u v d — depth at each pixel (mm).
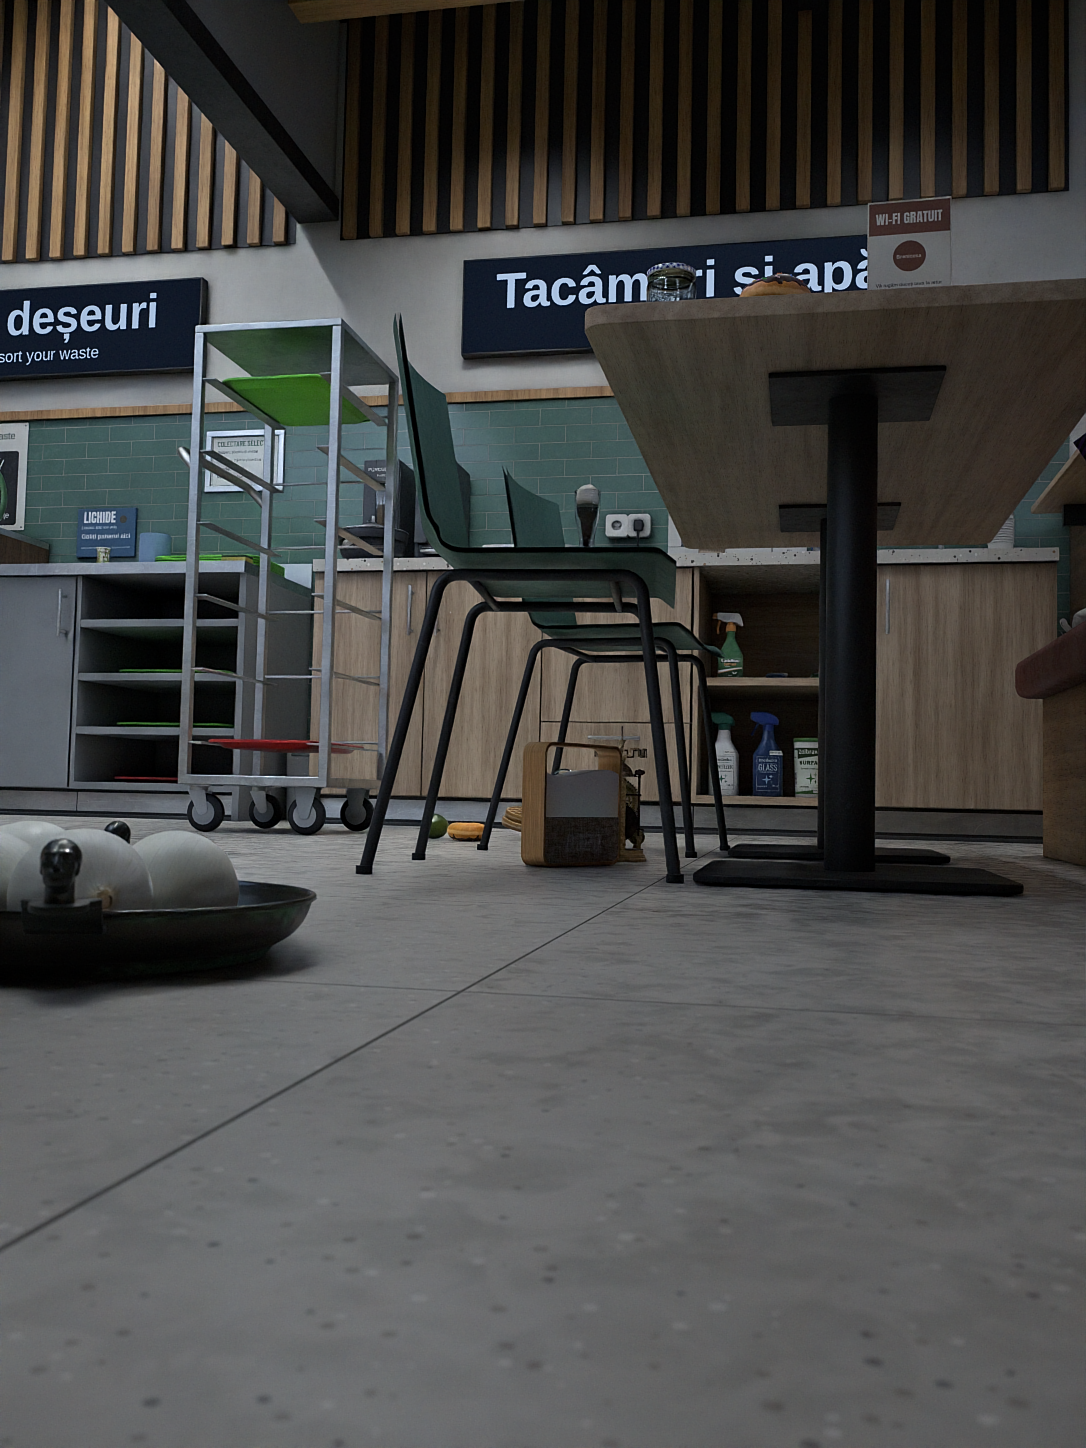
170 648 5133
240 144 4536
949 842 3845
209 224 5219
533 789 2054
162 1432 230
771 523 2792
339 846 2640
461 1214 353
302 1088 497
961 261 4633
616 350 1730
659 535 4785
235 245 5206
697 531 2893
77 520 5274
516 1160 406
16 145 5410
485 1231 340
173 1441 227
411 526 4852
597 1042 603
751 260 4734
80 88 5399
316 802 3254
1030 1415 244
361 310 5088
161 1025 622
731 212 4807
